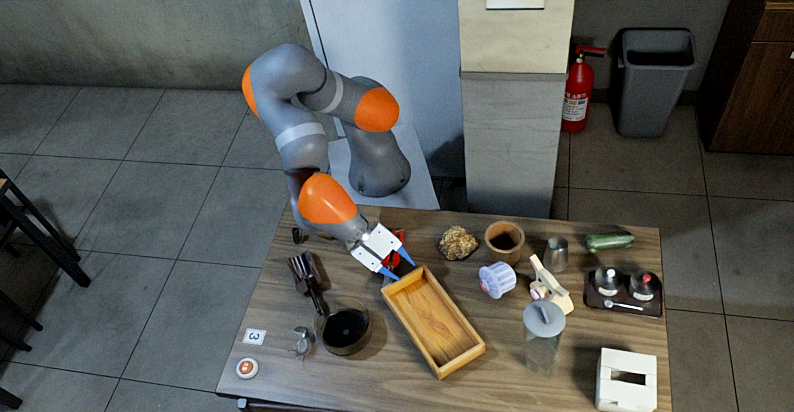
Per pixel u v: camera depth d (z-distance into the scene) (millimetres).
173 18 3292
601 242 1762
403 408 1594
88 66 3729
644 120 2884
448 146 2741
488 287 1710
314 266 1839
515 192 2188
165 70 3626
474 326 1710
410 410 1588
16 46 3710
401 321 1705
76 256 2972
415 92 2520
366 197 2272
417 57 2372
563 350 1631
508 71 1766
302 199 1571
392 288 1776
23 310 2664
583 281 1750
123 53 3580
